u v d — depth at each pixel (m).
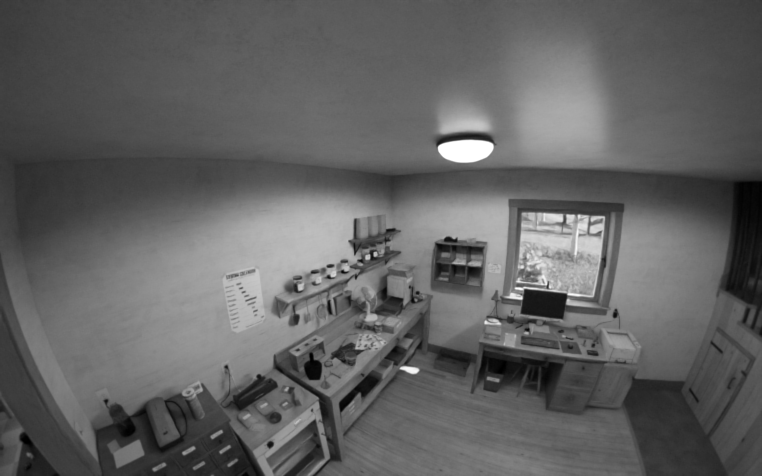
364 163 1.960
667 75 0.226
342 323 2.334
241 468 0.958
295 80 0.509
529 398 1.942
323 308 2.147
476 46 0.362
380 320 2.371
